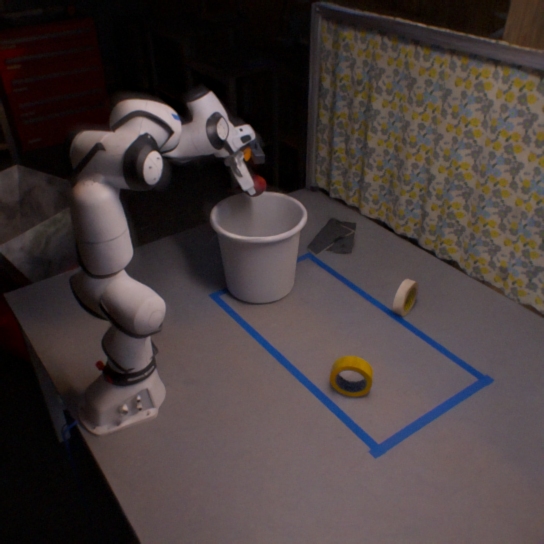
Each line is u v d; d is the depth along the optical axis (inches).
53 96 179.95
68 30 173.84
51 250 91.24
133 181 45.91
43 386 84.16
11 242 82.94
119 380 56.26
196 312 71.99
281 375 62.88
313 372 63.14
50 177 99.47
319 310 71.76
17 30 181.28
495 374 62.45
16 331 98.52
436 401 59.52
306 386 61.49
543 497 50.83
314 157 94.84
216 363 64.60
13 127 182.32
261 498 51.00
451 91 69.90
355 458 54.12
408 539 47.86
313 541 47.82
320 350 65.93
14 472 88.22
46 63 174.51
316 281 76.70
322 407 59.12
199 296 74.63
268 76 162.97
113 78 201.08
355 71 82.00
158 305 50.77
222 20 143.94
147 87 198.59
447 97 70.53
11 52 167.93
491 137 67.42
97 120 191.45
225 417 58.35
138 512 50.27
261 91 168.28
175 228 144.91
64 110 183.80
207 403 59.90
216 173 169.90
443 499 50.68
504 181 68.16
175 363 64.77
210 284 76.69
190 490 51.81
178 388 61.70
